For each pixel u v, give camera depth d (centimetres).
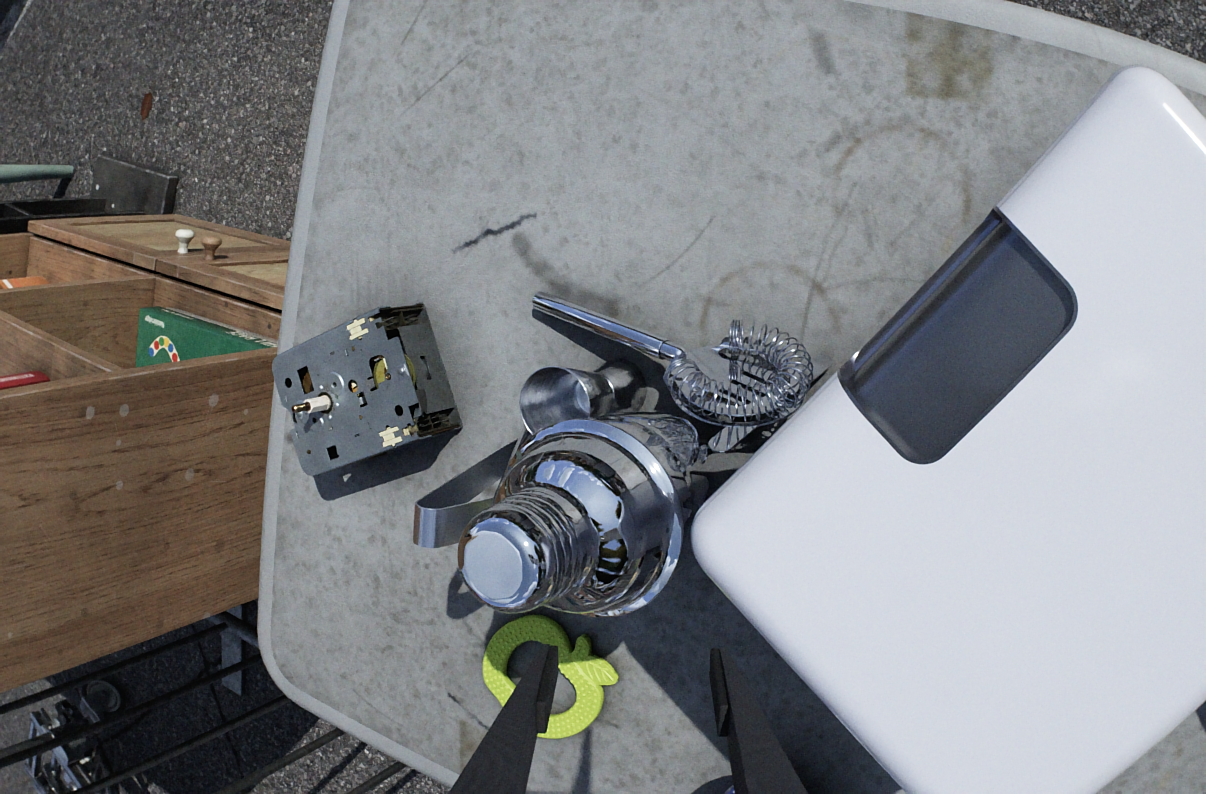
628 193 60.0
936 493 33.5
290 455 74.9
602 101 59.9
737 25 55.5
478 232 64.9
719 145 57.1
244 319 117.7
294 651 77.9
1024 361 32.1
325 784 185.1
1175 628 30.0
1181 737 48.3
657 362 60.6
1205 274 28.4
